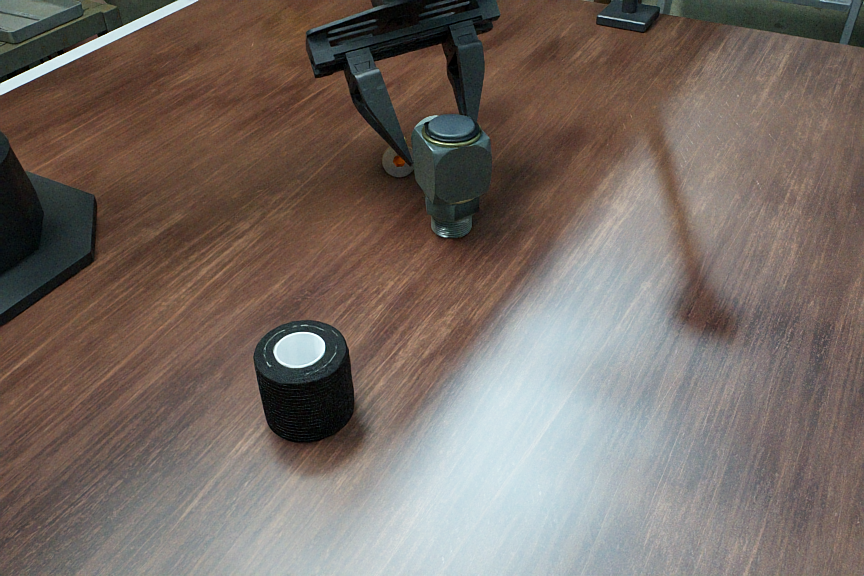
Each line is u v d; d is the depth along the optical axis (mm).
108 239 658
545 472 471
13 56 1489
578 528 442
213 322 578
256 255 638
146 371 541
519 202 689
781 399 512
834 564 423
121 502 461
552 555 430
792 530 439
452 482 467
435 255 634
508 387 524
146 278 618
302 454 485
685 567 423
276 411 479
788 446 483
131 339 566
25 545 440
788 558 426
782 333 558
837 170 719
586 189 703
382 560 429
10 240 610
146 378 536
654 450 482
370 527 445
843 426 494
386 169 718
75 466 481
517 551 432
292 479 471
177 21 1017
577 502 455
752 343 551
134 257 639
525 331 565
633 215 671
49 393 527
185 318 582
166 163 749
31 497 464
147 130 799
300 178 725
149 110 832
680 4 2280
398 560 429
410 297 595
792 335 557
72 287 611
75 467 480
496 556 430
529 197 695
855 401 509
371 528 444
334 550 434
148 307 592
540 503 455
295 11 1036
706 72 877
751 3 2185
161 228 669
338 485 467
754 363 537
